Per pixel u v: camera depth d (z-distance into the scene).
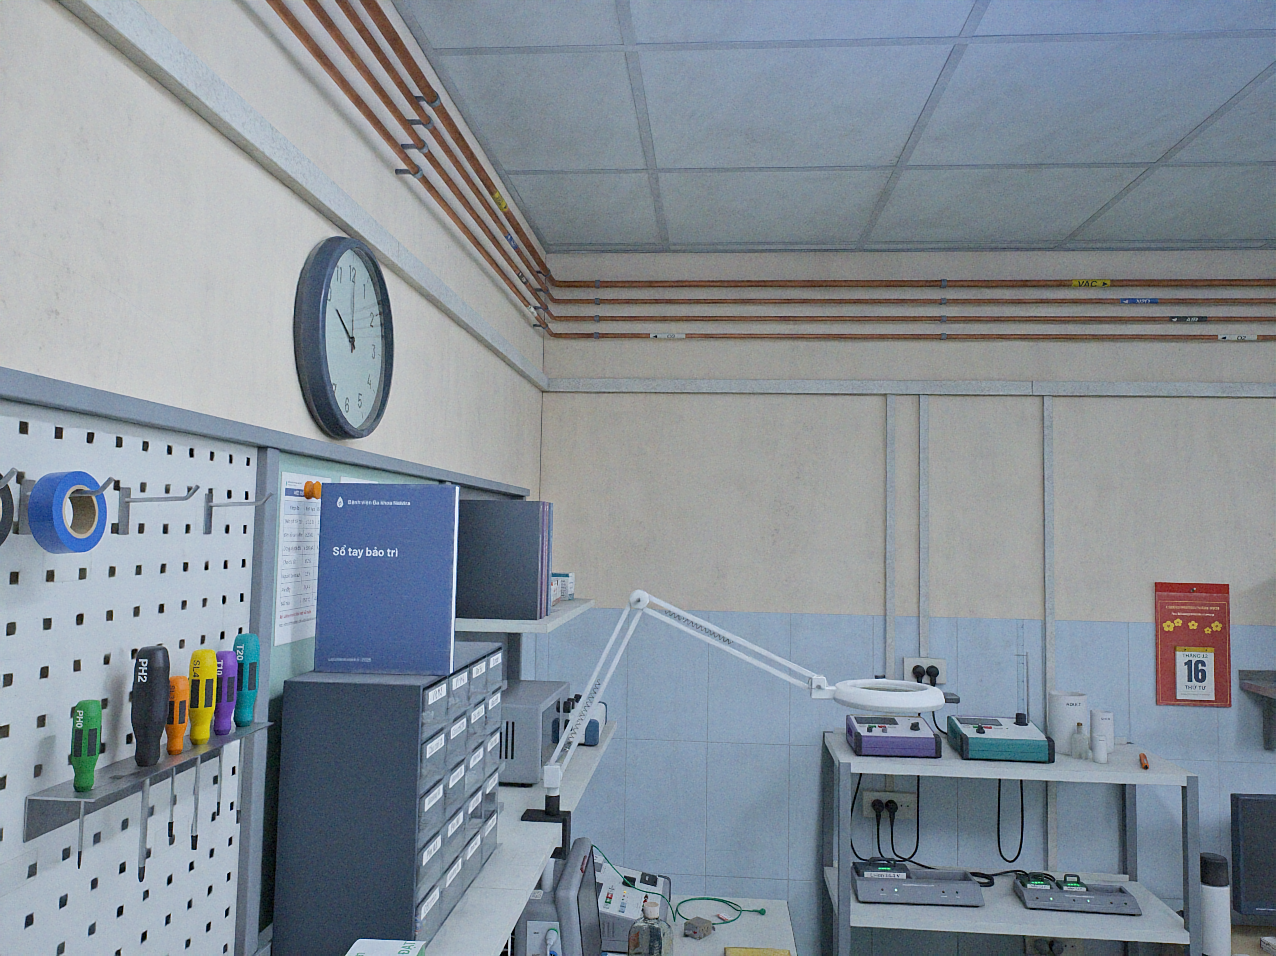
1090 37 1.682
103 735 0.820
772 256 3.003
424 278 1.736
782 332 2.984
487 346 2.295
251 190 1.141
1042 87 1.878
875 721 2.658
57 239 0.809
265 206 1.176
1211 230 2.720
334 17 1.377
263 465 1.085
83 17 0.830
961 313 2.943
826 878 2.748
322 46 1.337
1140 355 2.890
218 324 1.070
